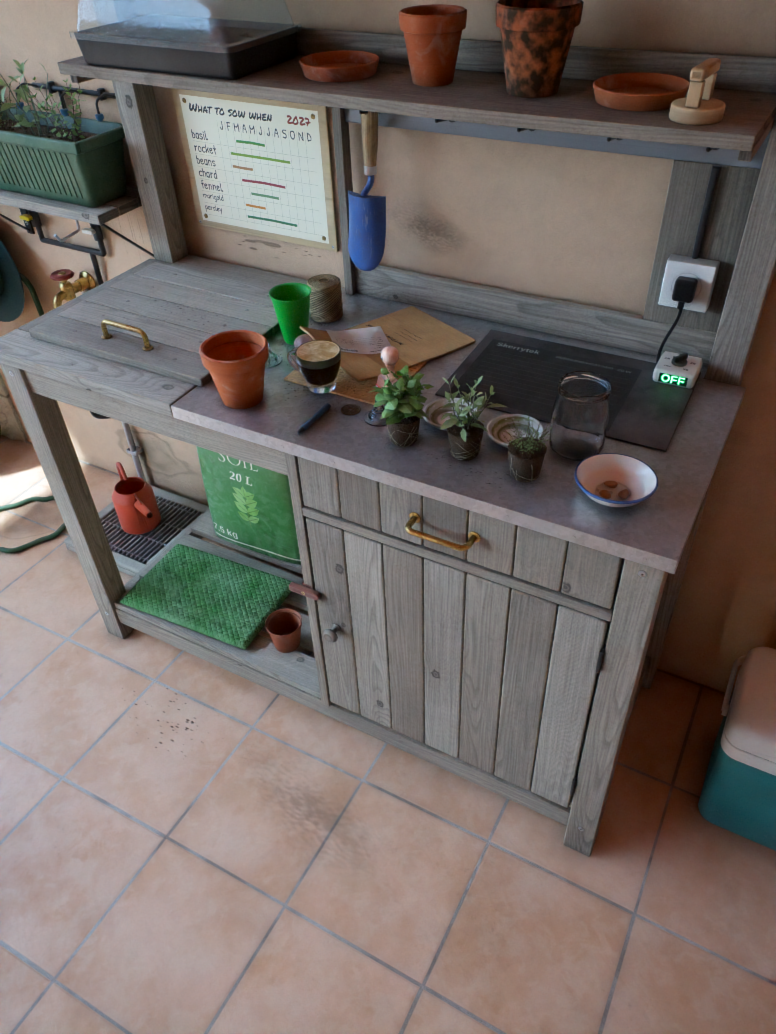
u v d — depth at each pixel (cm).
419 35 126.1
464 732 165.1
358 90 131.1
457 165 154.0
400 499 132.5
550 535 118.7
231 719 199.5
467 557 133.2
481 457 130.0
